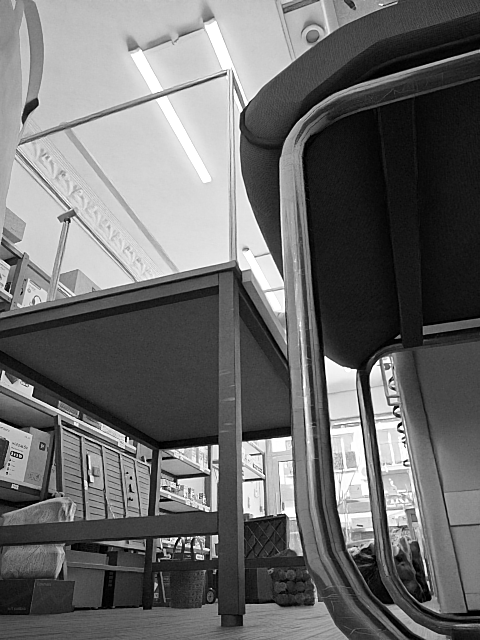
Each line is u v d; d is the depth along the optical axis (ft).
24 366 6.270
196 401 7.581
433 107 1.337
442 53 1.218
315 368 0.883
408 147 1.324
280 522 13.551
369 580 8.501
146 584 8.263
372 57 1.235
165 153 12.196
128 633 2.675
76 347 5.895
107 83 10.491
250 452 21.544
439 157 1.483
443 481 2.217
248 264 16.339
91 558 8.457
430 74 1.143
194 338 5.748
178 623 3.626
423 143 1.440
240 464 3.732
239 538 3.417
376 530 2.058
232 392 3.940
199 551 13.662
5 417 9.278
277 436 8.804
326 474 0.791
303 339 0.911
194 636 2.400
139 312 5.205
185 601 8.384
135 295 4.801
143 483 10.714
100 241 8.946
